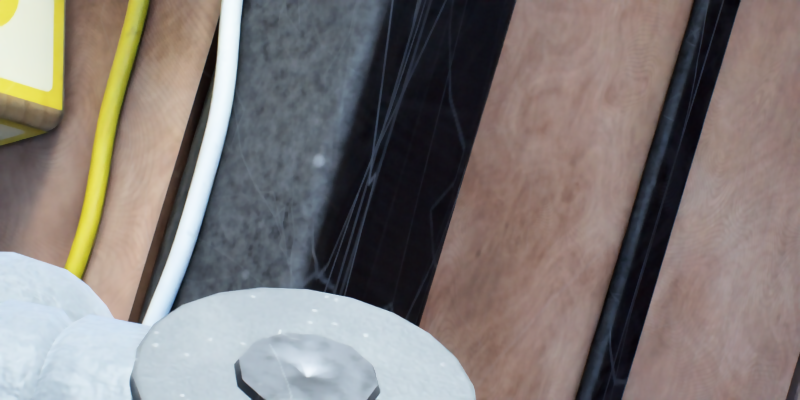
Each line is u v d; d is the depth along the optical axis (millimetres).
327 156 303
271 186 308
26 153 344
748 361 447
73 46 342
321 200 303
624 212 394
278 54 313
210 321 123
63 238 334
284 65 311
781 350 458
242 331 123
